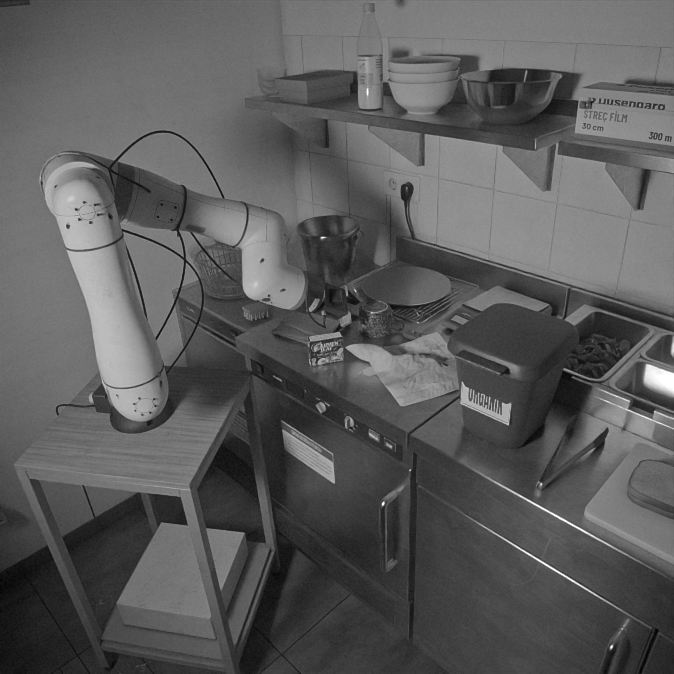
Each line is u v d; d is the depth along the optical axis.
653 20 1.297
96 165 1.135
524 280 1.748
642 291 1.554
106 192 1.060
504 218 1.771
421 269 1.945
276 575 2.063
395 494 1.445
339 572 1.831
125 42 1.758
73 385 2.010
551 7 1.442
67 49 1.654
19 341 1.832
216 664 1.660
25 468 1.376
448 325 1.656
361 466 1.517
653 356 1.438
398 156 1.967
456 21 1.636
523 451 1.230
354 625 1.893
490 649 1.422
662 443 1.221
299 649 1.831
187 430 1.459
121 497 2.304
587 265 1.638
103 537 2.250
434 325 1.695
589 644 1.172
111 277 1.108
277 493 1.936
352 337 1.659
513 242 1.780
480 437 1.268
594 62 1.420
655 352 1.441
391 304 1.752
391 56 1.833
